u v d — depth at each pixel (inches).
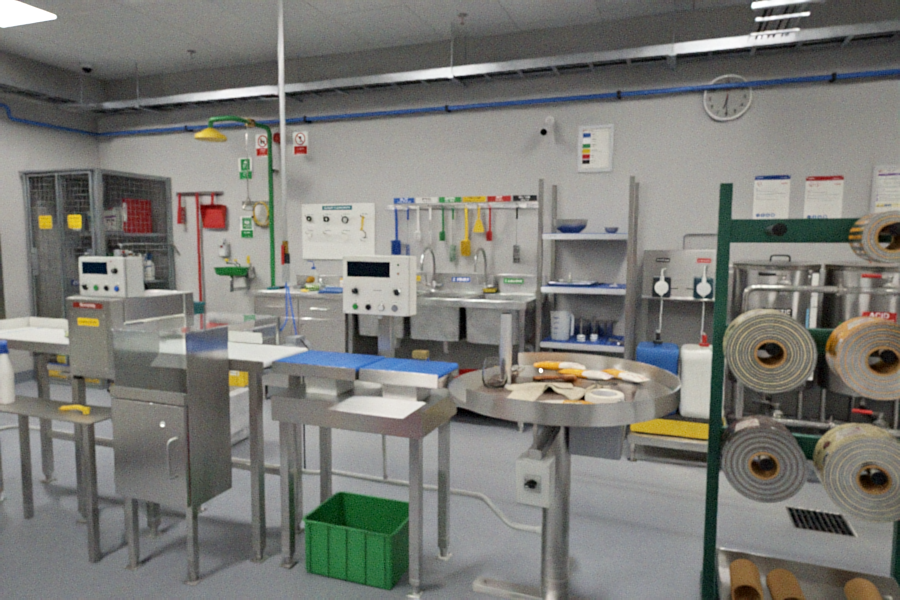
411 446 85.32
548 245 180.64
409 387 87.71
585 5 158.48
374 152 198.31
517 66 165.74
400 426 84.78
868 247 68.69
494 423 170.29
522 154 181.04
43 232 219.29
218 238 223.92
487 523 109.91
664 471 135.42
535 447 69.80
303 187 209.07
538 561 97.00
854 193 152.26
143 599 86.47
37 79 211.57
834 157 153.10
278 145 211.17
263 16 167.44
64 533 105.81
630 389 81.66
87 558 97.55
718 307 81.22
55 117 224.05
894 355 67.67
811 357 72.05
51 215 223.94
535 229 181.61
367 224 200.82
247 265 220.34
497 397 70.02
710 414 82.74
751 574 75.52
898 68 146.95
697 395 140.67
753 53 152.02
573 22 170.61
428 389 91.60
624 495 122.44
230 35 183.21
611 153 171.51
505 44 180.01
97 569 94.31
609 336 170.48
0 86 194.63
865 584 73.47
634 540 104.04
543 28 175.17
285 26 175.11
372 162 198.89
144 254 225.88
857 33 137.94
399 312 95.54
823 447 75.36
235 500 119.20
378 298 96.65
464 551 99.97
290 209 211.72
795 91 154.85
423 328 171.03
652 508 116.57
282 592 88.19
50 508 115.60
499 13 164.22
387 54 193.68
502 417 70.43
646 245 170.80
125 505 101.92
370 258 96.54
